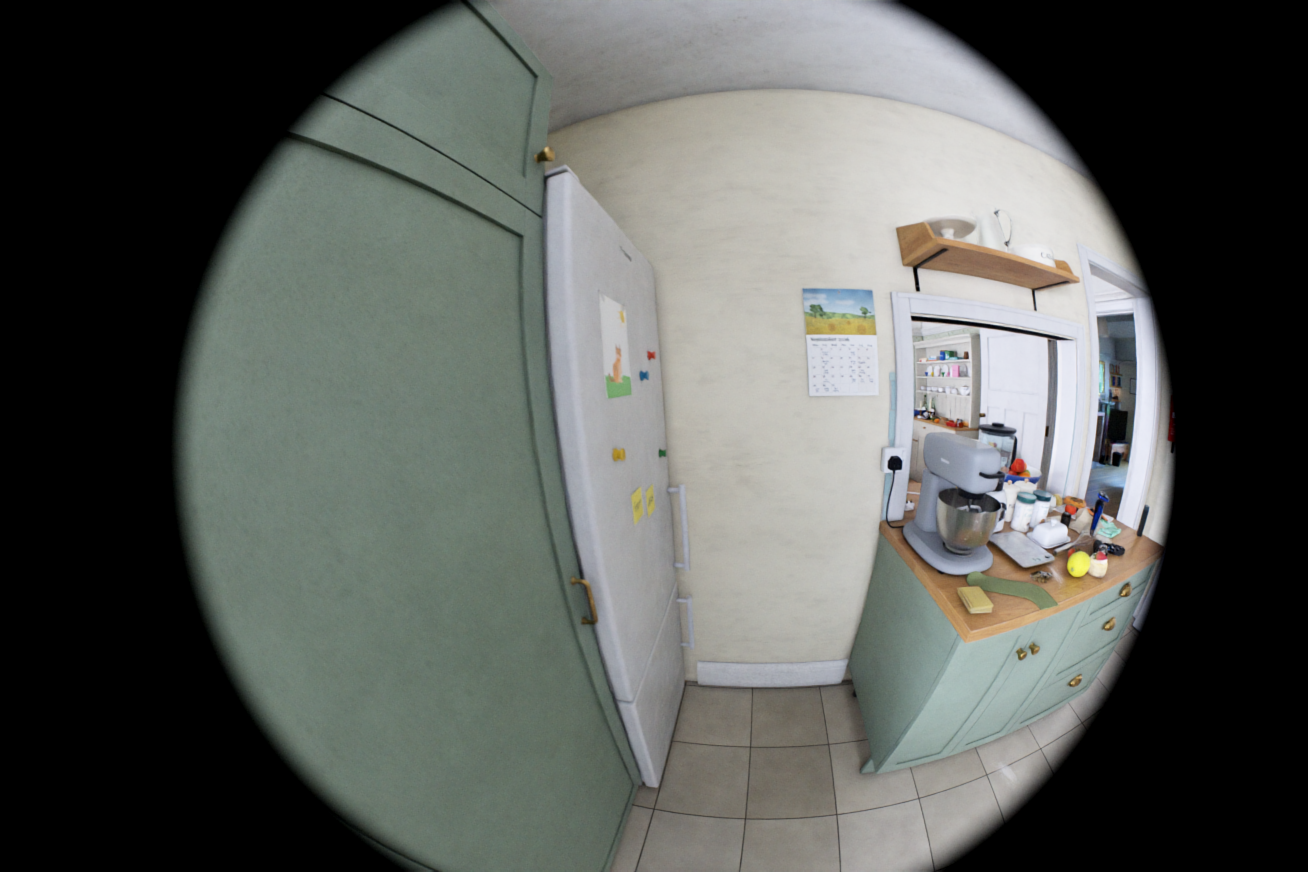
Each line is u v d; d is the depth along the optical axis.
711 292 0.992
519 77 0.285
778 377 1.010
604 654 0.620
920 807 0.463
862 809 0.558
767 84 0.710
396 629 0.209
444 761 0.199
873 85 0.581
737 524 1.146
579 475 0.529
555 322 0.480
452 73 0.171
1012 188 0.584
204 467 0.060
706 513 1.160
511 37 0.212
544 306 0.491
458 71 0.177
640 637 0.745
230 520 0.078
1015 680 0.456
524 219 0.396
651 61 0.609
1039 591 0.439
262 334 0.100
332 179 0.114
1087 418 0.698
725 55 0.578
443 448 0.300
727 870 0.444
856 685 1.013
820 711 1.070
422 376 0.268
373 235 0.179
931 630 0.598
